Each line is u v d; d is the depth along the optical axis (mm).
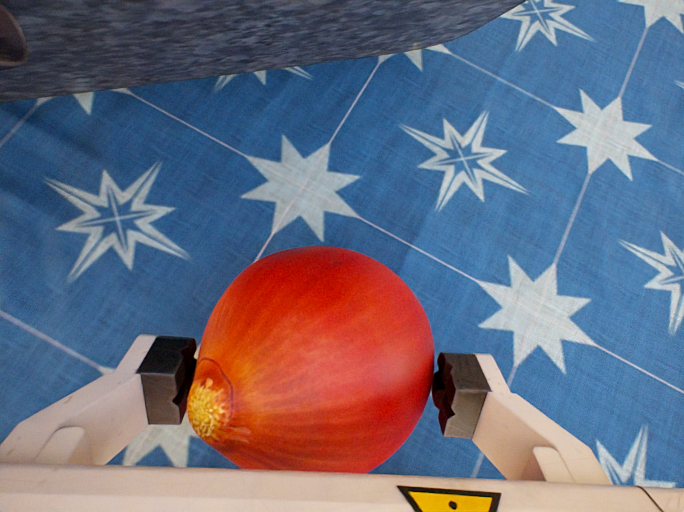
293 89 203
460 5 148
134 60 150
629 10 241
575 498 76
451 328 180
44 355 160
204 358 106
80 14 103
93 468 73
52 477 71
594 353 185
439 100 211
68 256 171
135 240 175
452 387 112
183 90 196
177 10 110
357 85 208
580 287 192
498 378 114
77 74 157
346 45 179
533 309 187
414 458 165
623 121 220
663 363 187
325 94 204
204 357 106
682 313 194
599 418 177
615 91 225
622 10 241
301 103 202
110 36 122
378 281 117
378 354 104
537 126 213
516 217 198
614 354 185
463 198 198
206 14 116
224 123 194
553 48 228
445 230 192
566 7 237
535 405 176
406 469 163
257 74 203
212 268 176
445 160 202
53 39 117
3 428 152
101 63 148
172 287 172
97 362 161
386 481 76
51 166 180
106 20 109
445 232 192
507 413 105
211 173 187
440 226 193
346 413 99
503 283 189
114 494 68
